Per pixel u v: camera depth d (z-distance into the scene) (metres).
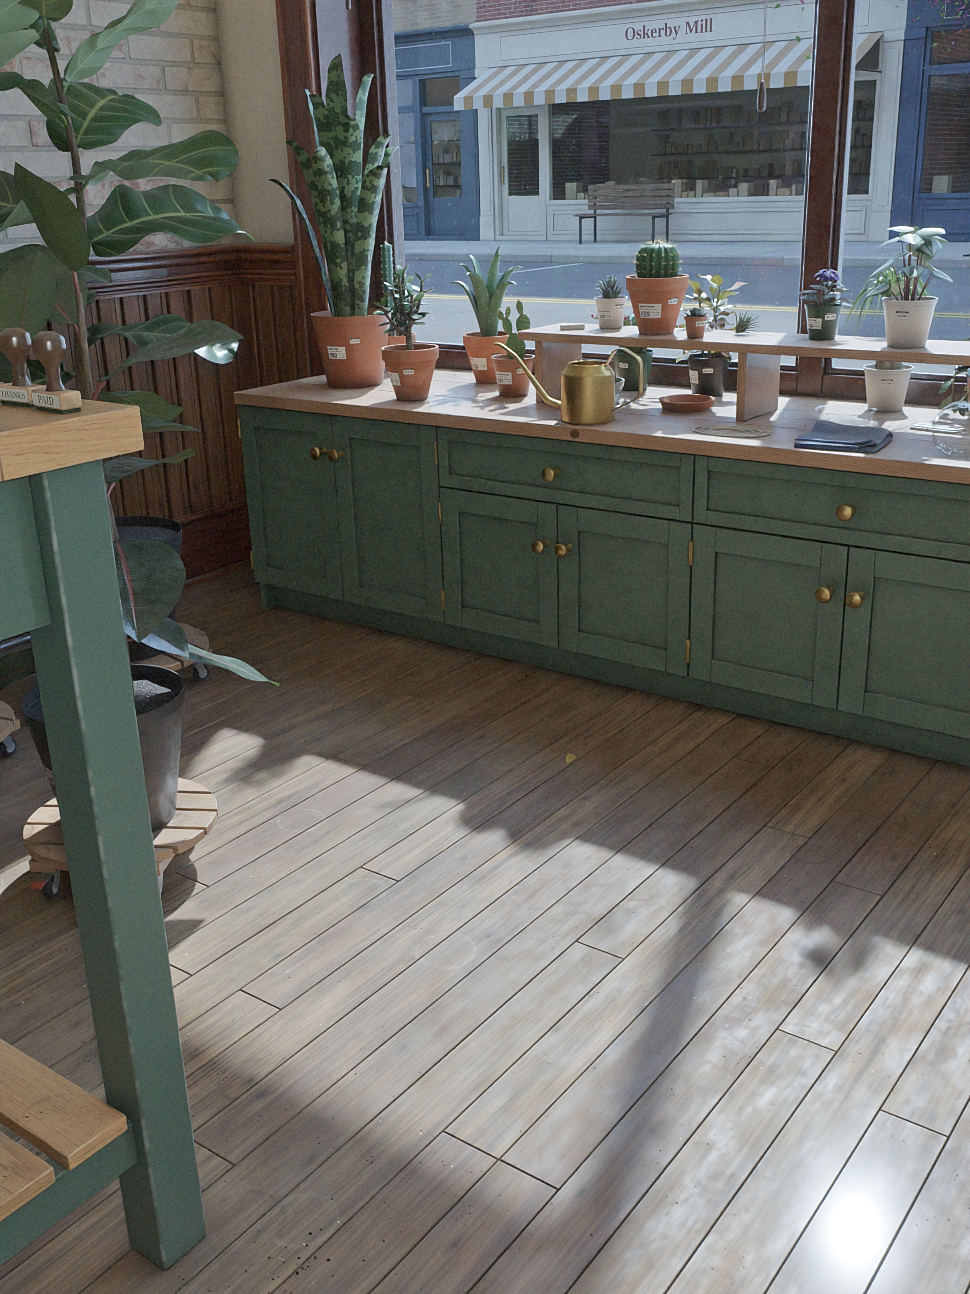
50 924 1.968
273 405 3.107
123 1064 1.250
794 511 2.387
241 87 3.386
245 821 2.268
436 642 3.111
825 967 1.805
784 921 1.915
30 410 1.068
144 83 3.221
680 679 2.714
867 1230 1.355
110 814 1.157
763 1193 1.409
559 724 2.627
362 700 2.782
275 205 3.438
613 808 2.273
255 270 3.522
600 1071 1.608
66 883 2.084
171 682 2.115
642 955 1.844
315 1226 1.383
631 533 2.609
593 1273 1.313
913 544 2.260
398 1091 1.584
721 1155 1.464
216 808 2.120
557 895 2.004
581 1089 1.577
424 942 1.891
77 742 1.125
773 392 2.692
